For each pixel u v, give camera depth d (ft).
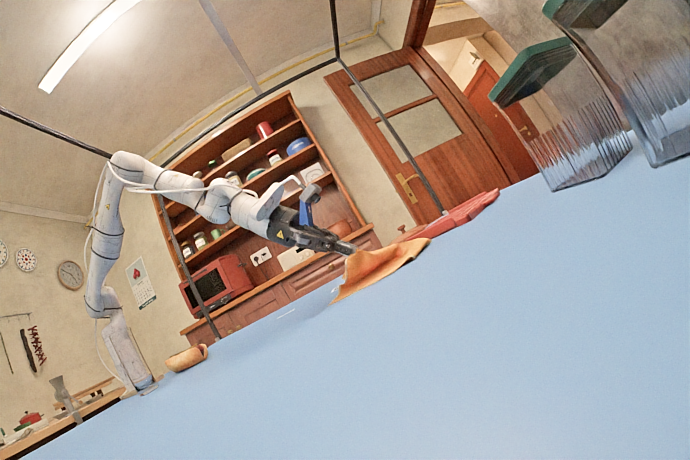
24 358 2.018
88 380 3.619
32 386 1.892
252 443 0.295
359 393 0.332
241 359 1.065
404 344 0.421
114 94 3.515
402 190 5.065
